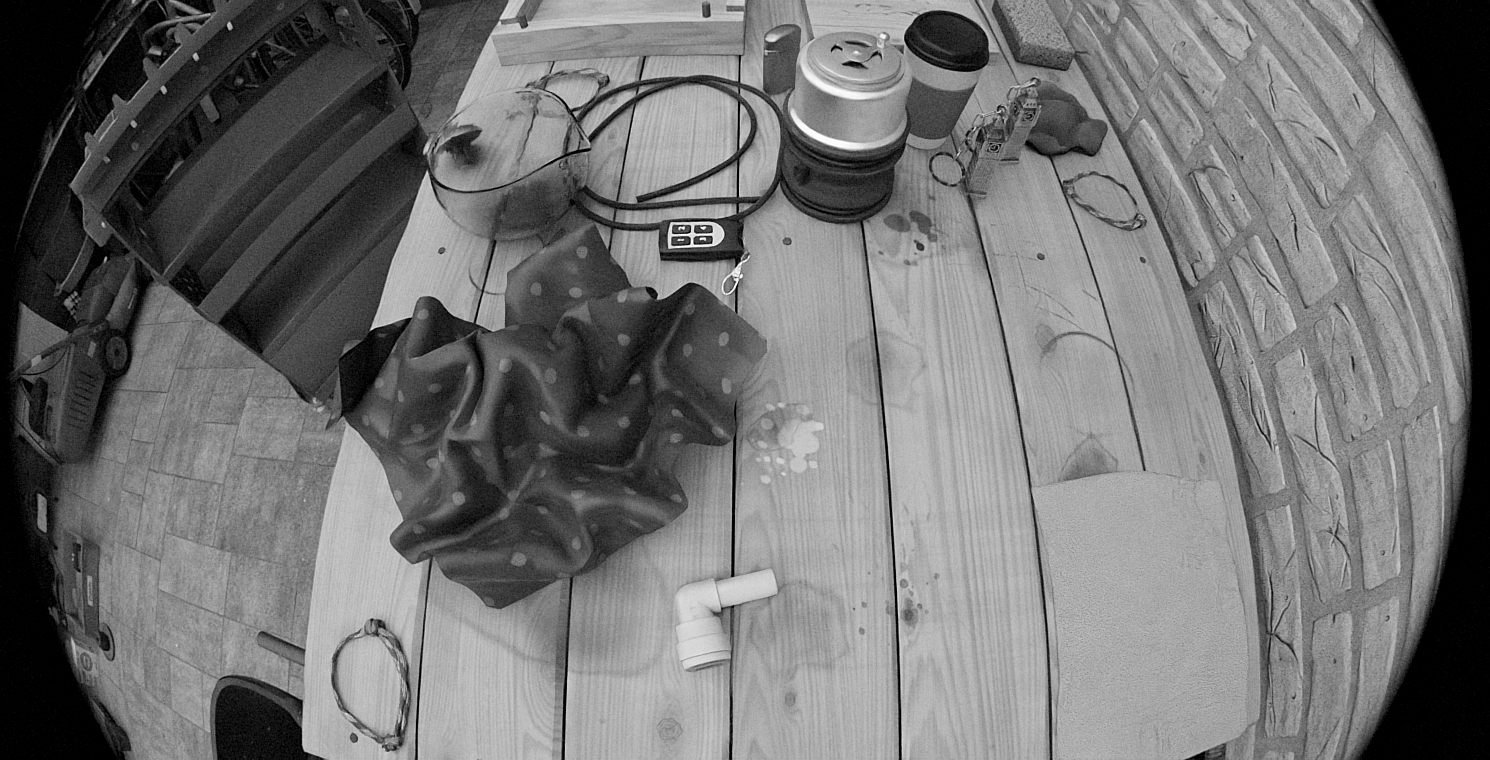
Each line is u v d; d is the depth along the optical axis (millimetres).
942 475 341
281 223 983
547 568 284
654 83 496
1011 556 318
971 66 364
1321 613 274
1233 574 298
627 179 445
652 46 508
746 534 329
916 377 369
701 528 330
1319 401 311
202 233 820
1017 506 331
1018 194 439
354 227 1284
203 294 996
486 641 300
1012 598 307
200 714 1029
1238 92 371
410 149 1354
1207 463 336
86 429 1263
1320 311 309
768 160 452
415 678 290
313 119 922
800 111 361
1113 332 385
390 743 263
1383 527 221
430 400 311
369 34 930
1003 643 296
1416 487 188
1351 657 220
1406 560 184
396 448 325
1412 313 201
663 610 310
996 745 271
